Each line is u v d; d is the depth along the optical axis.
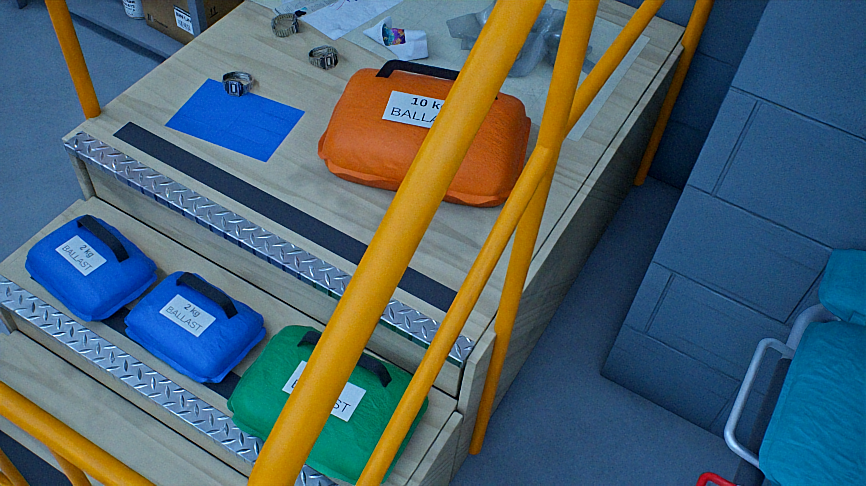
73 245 1.611
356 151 1.563
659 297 1.701
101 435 1.628
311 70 1.841
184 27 2.430
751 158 1.361
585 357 2.022
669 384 1.878
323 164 1.664
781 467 1.054
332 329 0.703
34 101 2.441
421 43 1.858
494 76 0.712
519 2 0.712
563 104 1.025
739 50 2.017
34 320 1.583
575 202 1.653
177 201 1.573
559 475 1.825
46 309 1.600
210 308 1.545
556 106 1.029
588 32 0.945
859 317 1.211
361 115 1.584
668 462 1.863
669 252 1.601
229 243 1.607
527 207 1.183
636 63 1.940
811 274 1.456
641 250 2.249
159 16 2.469
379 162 1.563
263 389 1.422
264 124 1.723
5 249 2.099
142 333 1.529
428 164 0.707
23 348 1.736
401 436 1.051
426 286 1.491
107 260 1.596
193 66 1.821
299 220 1.566
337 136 1.571
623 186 2.185
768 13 1.183
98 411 1.660
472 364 1.409
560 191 1.664
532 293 1.607
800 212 1.381
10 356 1.722
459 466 1.799
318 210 1.587
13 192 2.218
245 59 1.848
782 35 1.194
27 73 2.514
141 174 1.609
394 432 1.049
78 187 2.245
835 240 1.382
